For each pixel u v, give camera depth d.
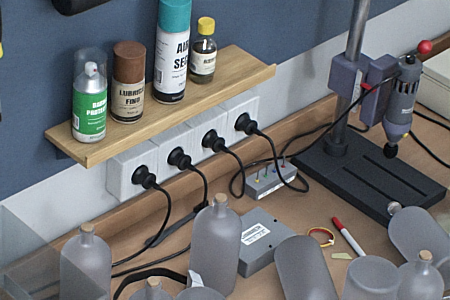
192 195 2.378
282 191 2.405
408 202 2.365
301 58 2.444
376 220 2.350
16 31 1.819
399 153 2.524
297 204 2.377
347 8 2.411
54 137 1.961
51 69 1.912
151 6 2.002
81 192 2.171
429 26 2.736
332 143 2.451
